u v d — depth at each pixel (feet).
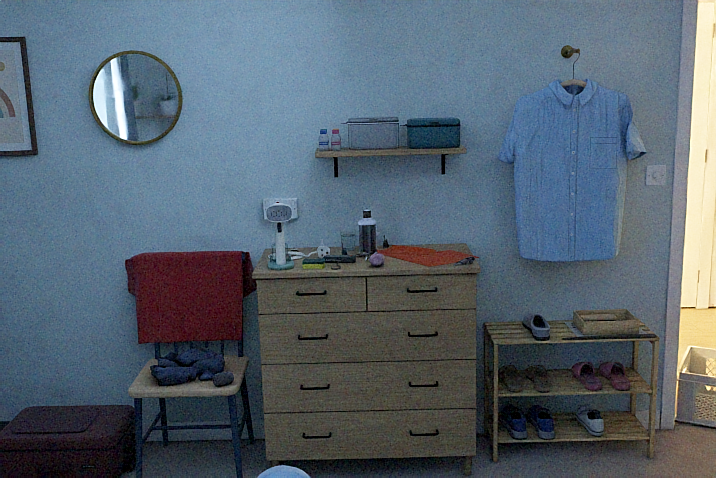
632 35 11.367
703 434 12.367
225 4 11.310
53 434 11.441
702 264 18.282
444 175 11.794
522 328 11.896
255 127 11.664
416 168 11.775
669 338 12.246
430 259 11.003
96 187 11.860
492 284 12.132
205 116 11.636
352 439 11.089
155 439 12.656
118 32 11.398
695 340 16.447
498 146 11.702
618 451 11.912
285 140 11.701
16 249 12.062
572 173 11.307
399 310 10.740
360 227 11.359
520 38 11.384
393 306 10.690
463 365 10.856
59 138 11.713
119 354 12.397
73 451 11.331
